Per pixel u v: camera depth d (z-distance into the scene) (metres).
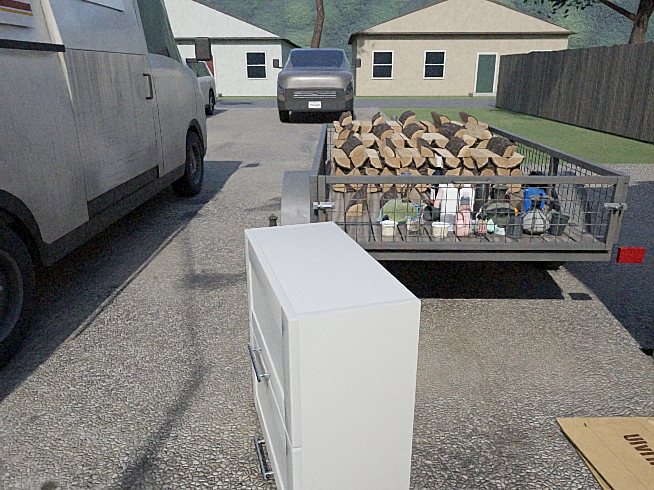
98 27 3.318
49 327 2.767
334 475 1.397
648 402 2.128
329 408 1.323
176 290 3.228
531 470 1.769
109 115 3.424
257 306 1.782
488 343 2.591
